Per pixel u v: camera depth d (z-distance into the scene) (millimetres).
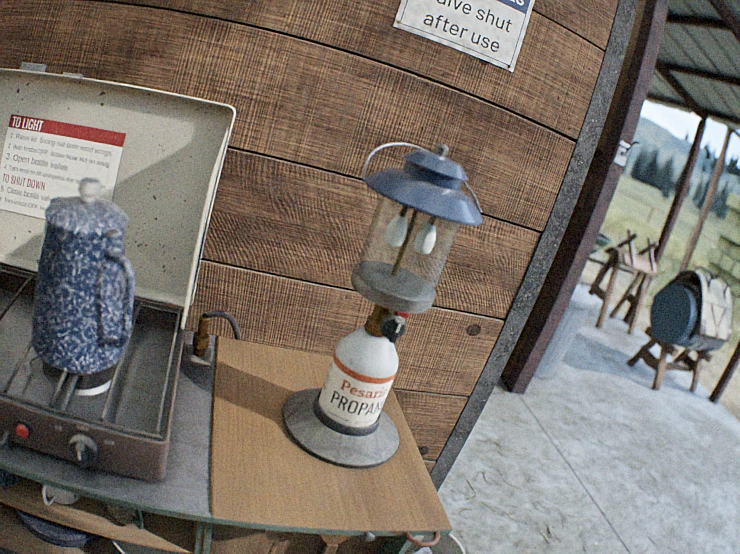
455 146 961
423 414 1224
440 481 1349
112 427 506
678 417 3162
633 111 2272
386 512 645
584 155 1030
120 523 647
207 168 794
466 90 919
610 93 982
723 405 3667
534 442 2406
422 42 863
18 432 453
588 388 3207
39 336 528
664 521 1942
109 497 497
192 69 794
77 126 709
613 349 4124
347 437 736
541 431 2525
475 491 1934
